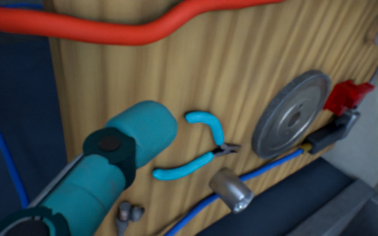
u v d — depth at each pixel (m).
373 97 0.530
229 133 0.311
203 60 0.221
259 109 0.321
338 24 0.318
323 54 0.338
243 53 0.246
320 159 0.629
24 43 0.820
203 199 0.367
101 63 0.170
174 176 0.274
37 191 0.472
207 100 0.253
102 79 0.177
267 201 0.522
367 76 0.477
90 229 0.085
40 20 0.134
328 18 0.299
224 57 0.234
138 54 0.182
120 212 0.257
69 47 0.154
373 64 0.461
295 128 0.392
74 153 0.199
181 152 0.275
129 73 0.186
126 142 0.101
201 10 0.169
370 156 0.565
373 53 0.433
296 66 0.316
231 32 0.223
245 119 0.315
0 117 0.587
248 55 0.252
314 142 0.455
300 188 0.557
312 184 0.570
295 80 0.327
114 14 0.159
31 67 0.736
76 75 0.165
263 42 0.255
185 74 0.218
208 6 0.171
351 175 0.605
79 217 0.082
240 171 0.389
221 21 0.210
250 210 0.501
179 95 0.227
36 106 0.627
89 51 0.162
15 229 0.075
